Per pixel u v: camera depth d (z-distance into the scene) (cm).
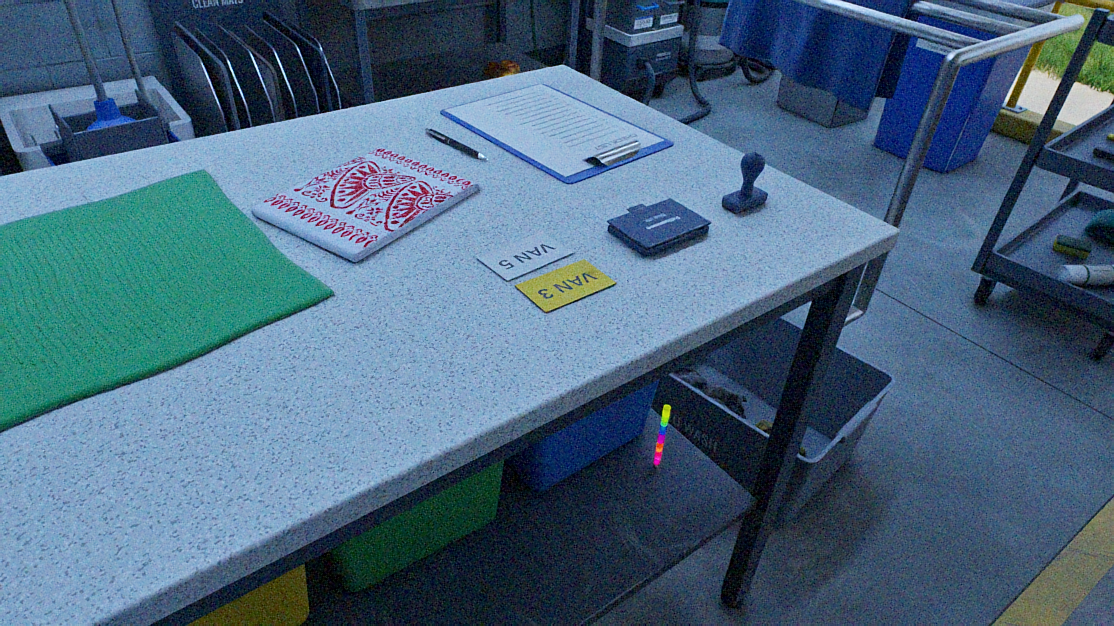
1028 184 311.0
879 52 114.5
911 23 99.5
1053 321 233.2
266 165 102.8
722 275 86.2
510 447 73.3
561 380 70.3
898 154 327.1
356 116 117.8
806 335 108.2
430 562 116.9
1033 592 155.3
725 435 161.5
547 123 118.2
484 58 333.4
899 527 166.8
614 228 91.6
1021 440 190.6
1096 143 220.3
